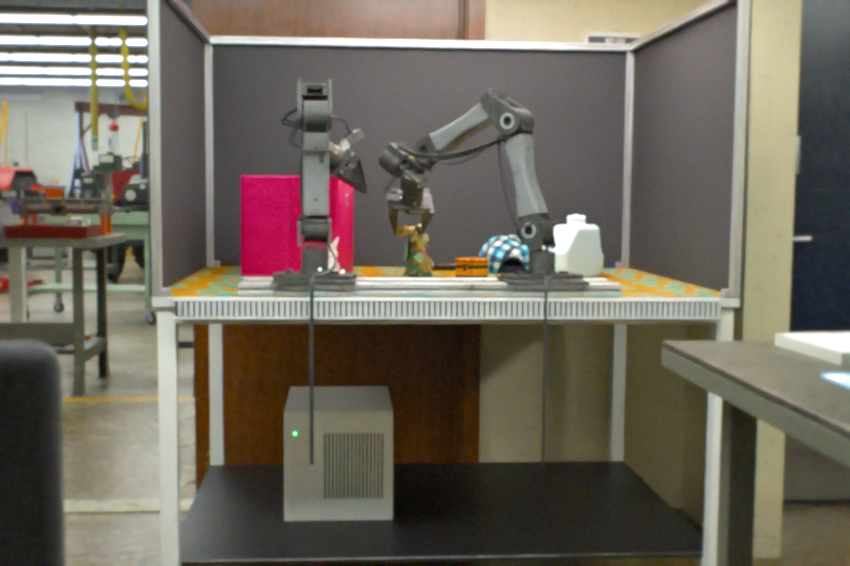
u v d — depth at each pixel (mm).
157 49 2357
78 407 5423
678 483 3761
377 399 2972
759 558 3252
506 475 3299
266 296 2432
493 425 3699
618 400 3475
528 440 3712
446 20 3662
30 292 9071
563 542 2669
